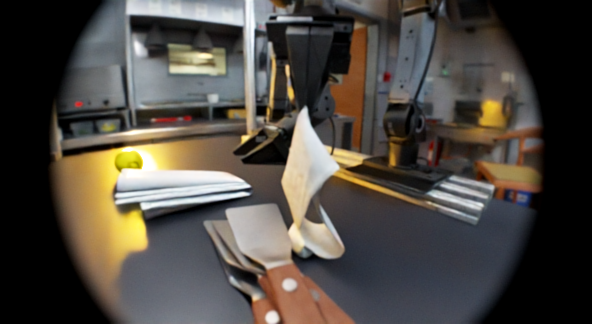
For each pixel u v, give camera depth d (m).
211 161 0.713
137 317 0.177
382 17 2.811
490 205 0.398
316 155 0.220
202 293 0.216
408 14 0.443
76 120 1.247
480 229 0.320
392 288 0.223
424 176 0.437
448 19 2.354
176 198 0.369
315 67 0.232
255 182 0.531
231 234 0.256
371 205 0.416
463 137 2.263
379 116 3.190
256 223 0.276
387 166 0.506
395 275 0.241
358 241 0.308
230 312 0.196
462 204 0.347
